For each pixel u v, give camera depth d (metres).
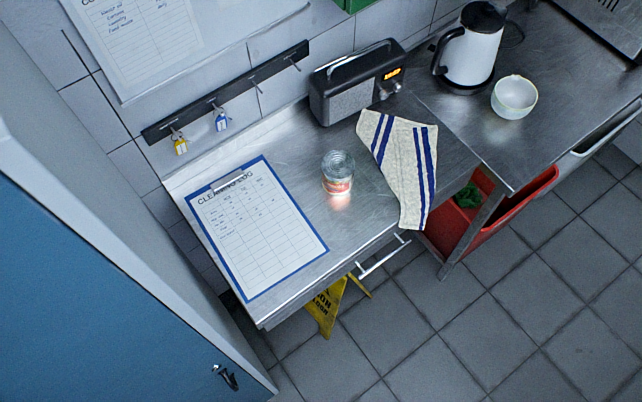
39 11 0.695
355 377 1.923
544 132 1.357
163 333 0.668
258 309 1.063
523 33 1.516
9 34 0.648
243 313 2.042
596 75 1.446
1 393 0.510
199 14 0.852
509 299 2.055
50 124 0.476
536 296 2.060
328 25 1.124
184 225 1.392
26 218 0.344
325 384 1.913
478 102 1.407
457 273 2.109
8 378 0.496
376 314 2.034
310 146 1.251
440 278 2.079
